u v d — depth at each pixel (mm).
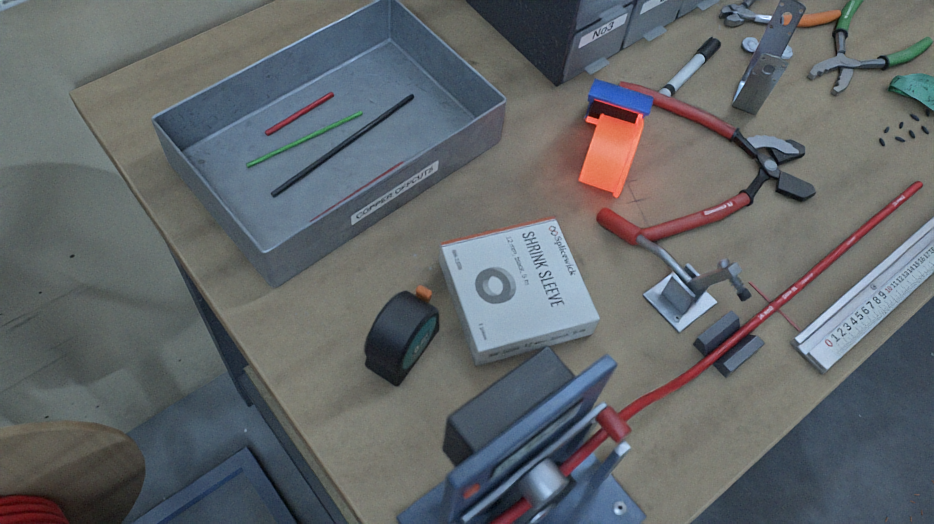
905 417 1731
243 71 818
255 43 933
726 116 934
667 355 766
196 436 1583
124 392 1461
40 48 848
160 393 1549
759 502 1607
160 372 1492
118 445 701
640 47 982
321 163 843
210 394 1631
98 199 1065
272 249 713
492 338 720
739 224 854
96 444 674
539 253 772
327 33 867
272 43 935
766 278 821
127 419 1539
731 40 1002
